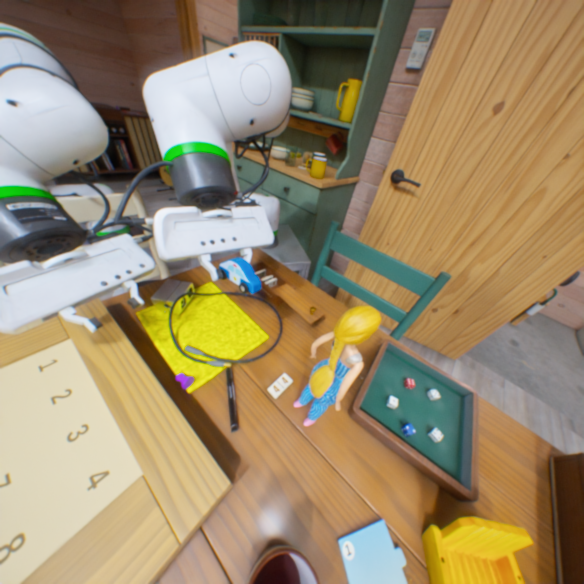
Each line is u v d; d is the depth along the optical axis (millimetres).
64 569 202
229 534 265
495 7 662
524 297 1056
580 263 893
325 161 1133
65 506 235
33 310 271
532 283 1009
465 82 771
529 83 709
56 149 294
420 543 286
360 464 341
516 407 1276
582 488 323
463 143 860
